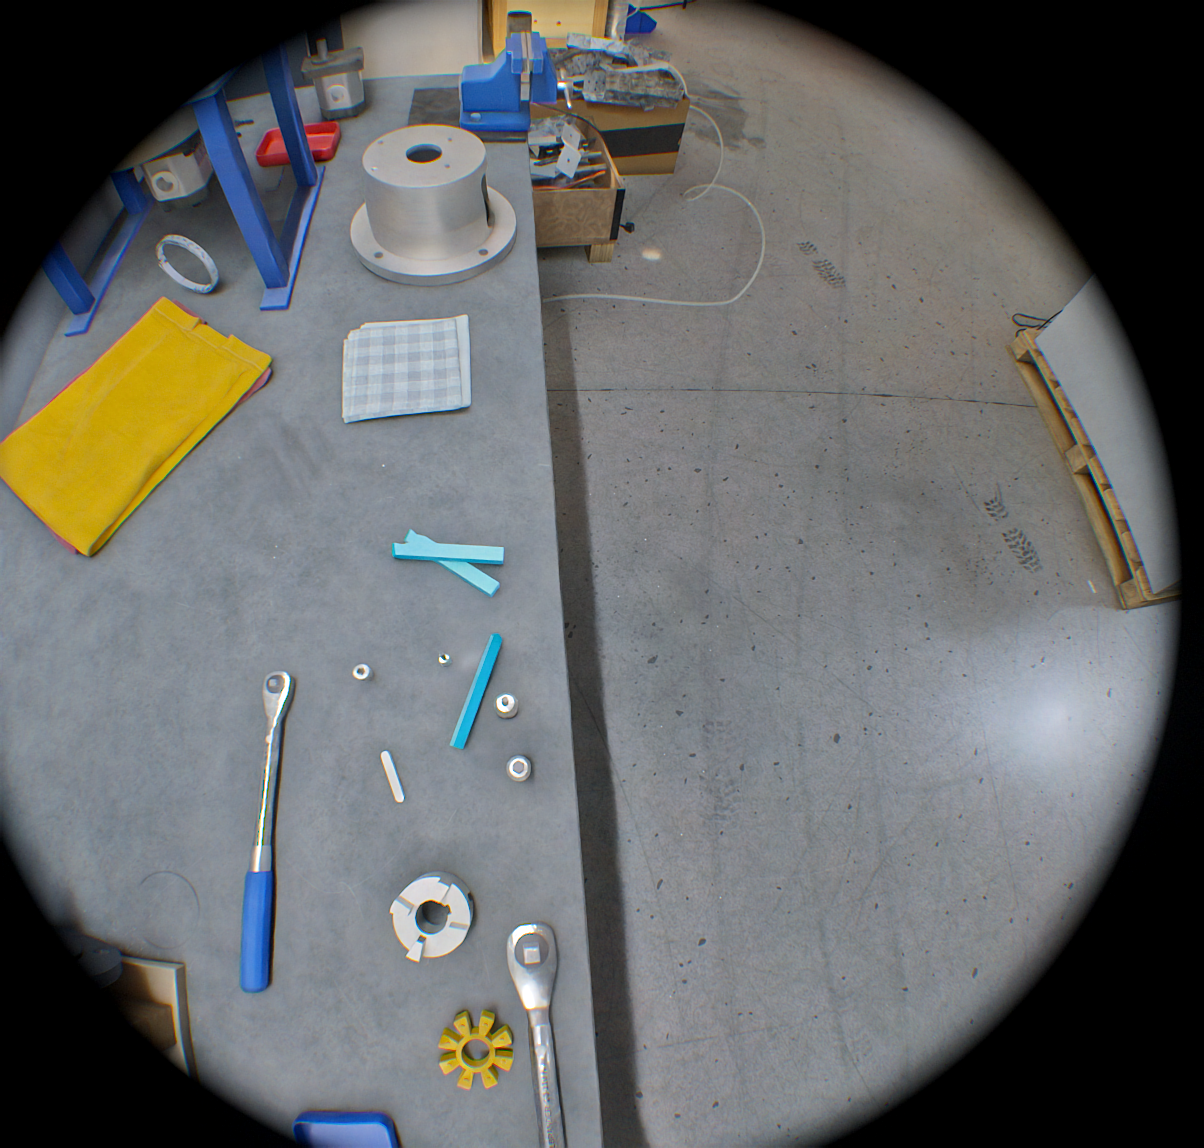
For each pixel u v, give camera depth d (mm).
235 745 500
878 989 1170
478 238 732
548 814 500
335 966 439
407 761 508
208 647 532
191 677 519
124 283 712
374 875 469
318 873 466
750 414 1761
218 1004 415
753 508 1629
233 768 492
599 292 1918
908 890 1261
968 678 1479
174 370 630
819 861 1278
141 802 472
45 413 591
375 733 515
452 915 433
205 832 469
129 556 560
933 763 1383
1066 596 1608
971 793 1359
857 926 1225
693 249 2051
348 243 758
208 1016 410
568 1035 432
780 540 1596
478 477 625
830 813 1322
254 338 681
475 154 664
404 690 532
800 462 1705
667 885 1240
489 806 499
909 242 2223
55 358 656
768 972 1179
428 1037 424
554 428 1684
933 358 1945
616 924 1202
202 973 424
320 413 643
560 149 1807
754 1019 1139
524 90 862
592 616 1469
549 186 1789
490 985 443
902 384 1875
